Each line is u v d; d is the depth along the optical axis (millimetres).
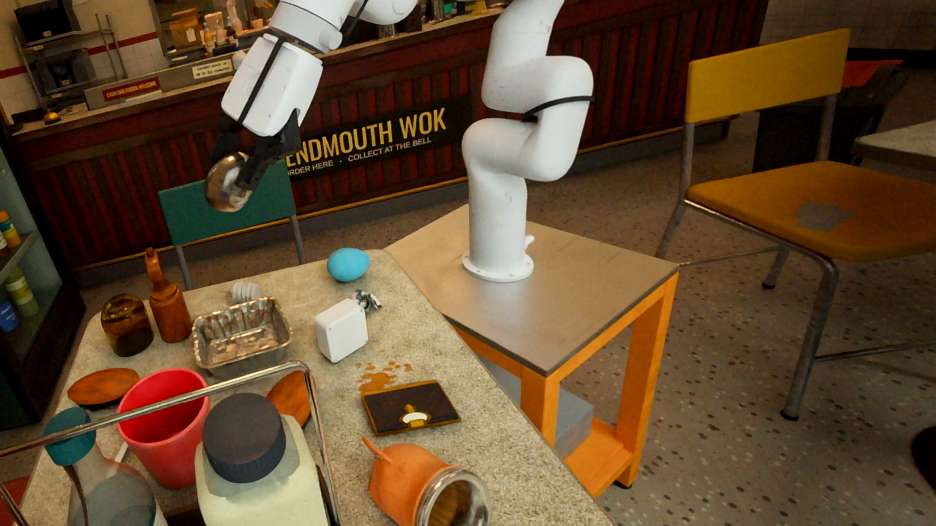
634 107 2171
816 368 1138
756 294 1385
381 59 2033
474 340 754
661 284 754
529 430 458
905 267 1347
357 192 2278
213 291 832
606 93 2146
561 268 831
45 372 1675
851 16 2717
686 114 1160
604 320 700
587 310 726
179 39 3913
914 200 961
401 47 2016
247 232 2335
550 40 2024
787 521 883
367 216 2379
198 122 2094
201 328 689
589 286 773
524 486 412
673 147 2306
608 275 786
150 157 2153
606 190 2114
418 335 612
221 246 2408
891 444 957
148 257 683
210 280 2216
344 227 2385
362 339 611
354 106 2112
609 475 913
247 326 698
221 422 320
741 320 1314
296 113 481
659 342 826
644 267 783
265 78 479
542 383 657
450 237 1010
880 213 950
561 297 765
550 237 924
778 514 896
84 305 2180
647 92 2154
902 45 2545
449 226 1052
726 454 1012
